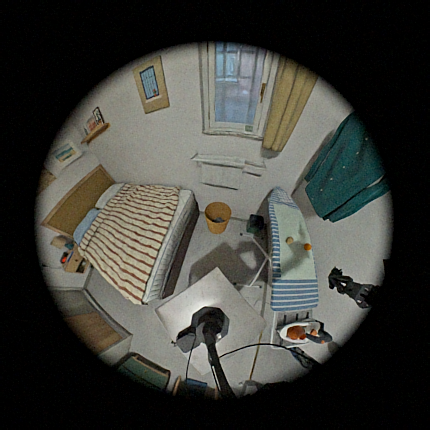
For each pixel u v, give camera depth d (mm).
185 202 1031
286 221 558
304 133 366
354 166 160
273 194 707
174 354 515
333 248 330
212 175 850
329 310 211
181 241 1060
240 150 653
